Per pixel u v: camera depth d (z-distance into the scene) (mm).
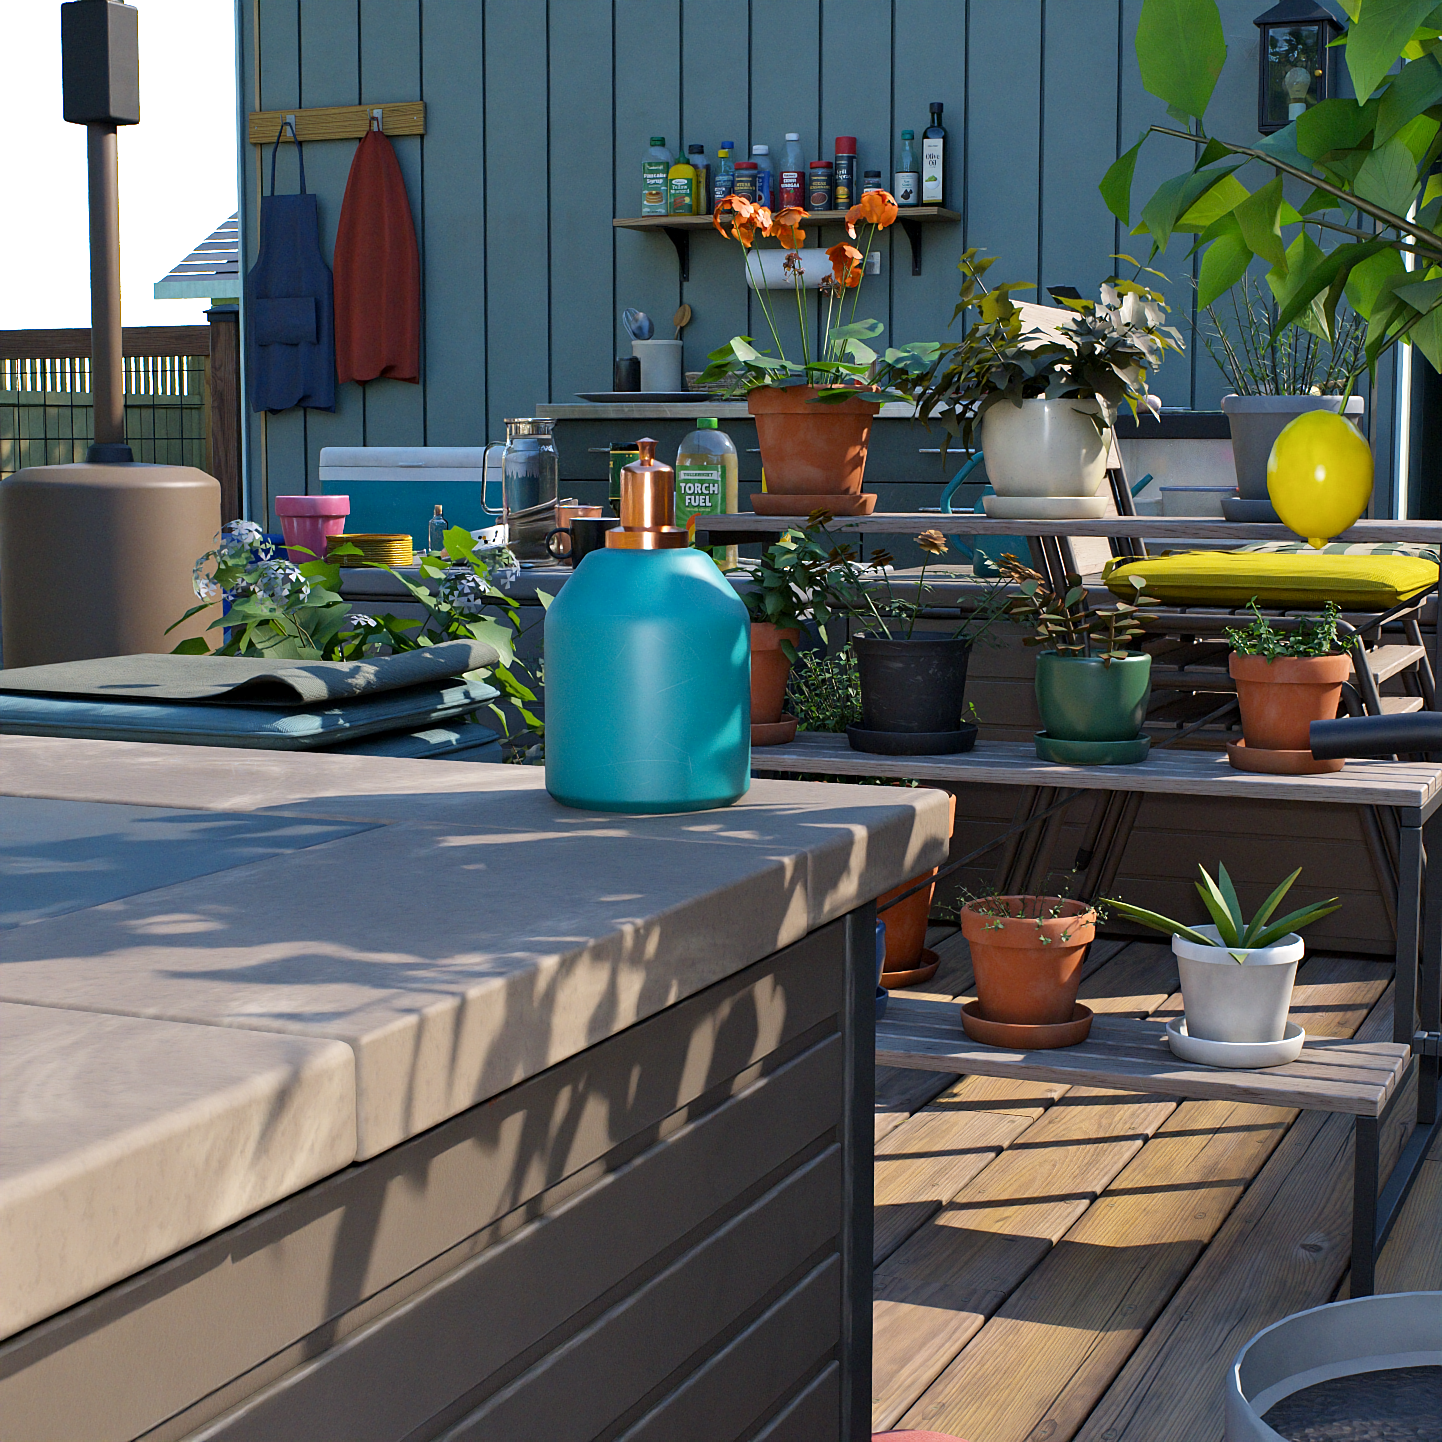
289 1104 707
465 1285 881
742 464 5954
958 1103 3026
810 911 1098
